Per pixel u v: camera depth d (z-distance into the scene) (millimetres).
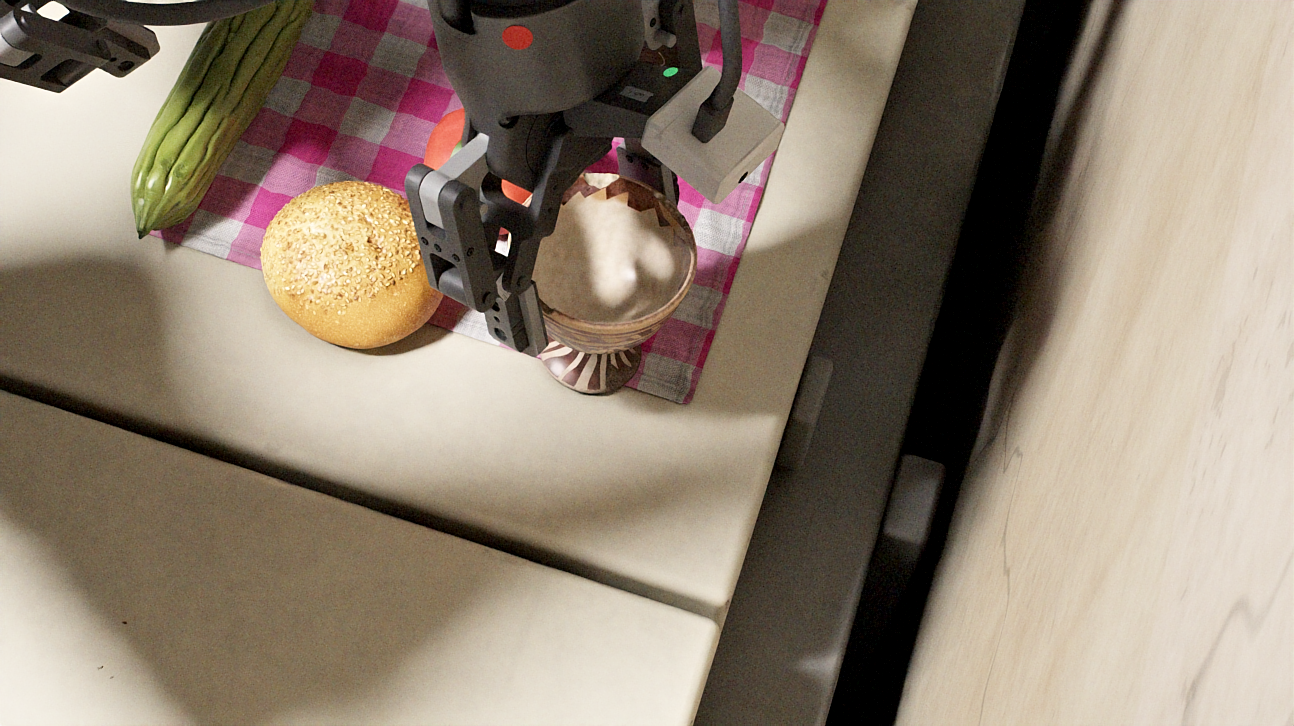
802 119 1158
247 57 1090
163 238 1079
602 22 908
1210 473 521
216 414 1037
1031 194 1288
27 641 974
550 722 983
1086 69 1184
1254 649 426
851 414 1152
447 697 983
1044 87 1452
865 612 1185
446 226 936
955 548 1080
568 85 917
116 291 1063
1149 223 756
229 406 1040
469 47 910
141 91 1120
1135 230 786
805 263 1115
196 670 976
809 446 1140
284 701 974
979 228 1596
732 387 1076
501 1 896
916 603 1202
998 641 809
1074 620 652
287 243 1048
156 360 1047
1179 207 699
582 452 1050
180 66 1130
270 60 1099
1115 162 914
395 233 1051
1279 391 474
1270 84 604
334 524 1017
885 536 1129
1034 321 1042
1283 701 393
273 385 1048
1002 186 1560
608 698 992
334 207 1054
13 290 1057
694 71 922
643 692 995
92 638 978
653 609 1015
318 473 1032
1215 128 676
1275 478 453
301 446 1034
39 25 933
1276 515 442
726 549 1034
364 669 985
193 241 1080
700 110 890
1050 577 728
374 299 1042
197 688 972
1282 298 501
